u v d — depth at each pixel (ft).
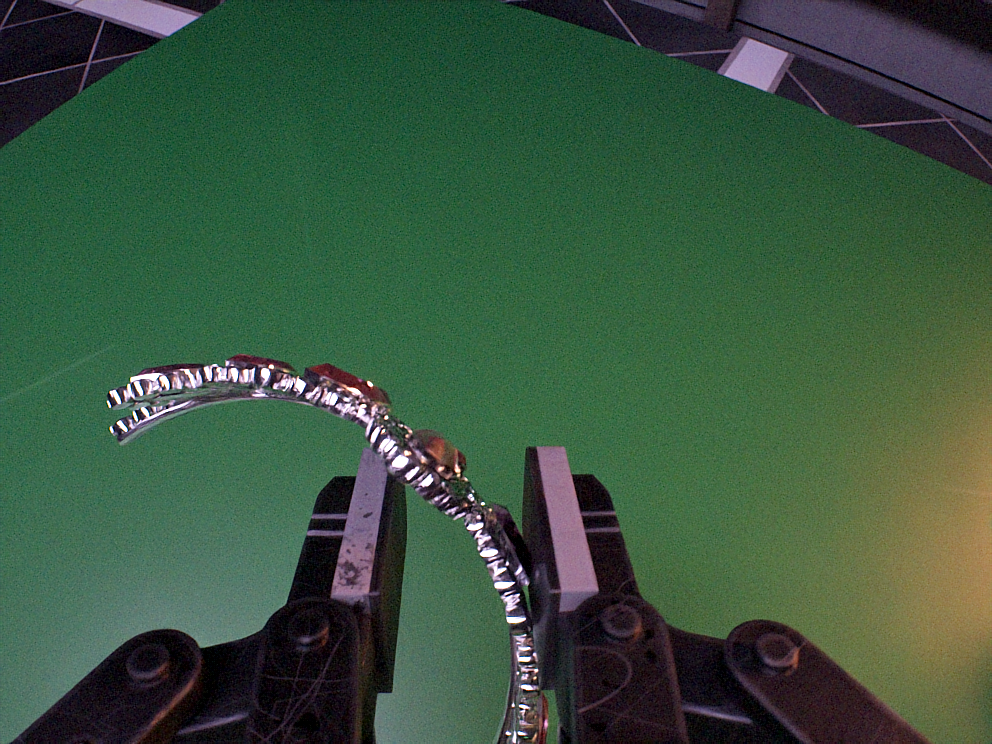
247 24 1.838
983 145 1.636
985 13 2.884
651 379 1.163
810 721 0.216
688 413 1.126
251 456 1.056
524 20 1.865
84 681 0.220
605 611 0.258
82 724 0.204
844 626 0.922
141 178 1.438
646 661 0.242
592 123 1.581
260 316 1.219
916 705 0.853
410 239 1.340
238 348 1.176
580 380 1.158
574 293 1.270
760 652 0.239
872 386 1.168
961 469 1.073
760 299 1.277
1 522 0.967
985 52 3.036
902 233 1.406
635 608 0.266
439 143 1.520
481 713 0.851
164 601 0.916
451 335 1.205
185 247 1.316
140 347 1.171
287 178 1.440
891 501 1.038
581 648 0.247
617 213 1.401
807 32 3.500
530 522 0.361
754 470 1.067
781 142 1.573
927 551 0.988
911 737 0.207
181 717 0.221
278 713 0.216
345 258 1.306
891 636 0.912
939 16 3.055
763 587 0.956
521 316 1.235
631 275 1.301
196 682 0.227
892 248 1.377
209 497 1.013
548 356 1.185
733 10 3.326
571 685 0.243
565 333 1.215
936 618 0.926
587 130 1.564
